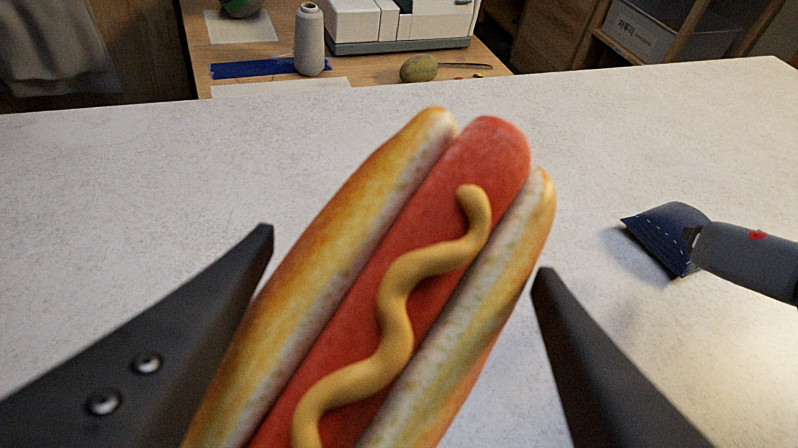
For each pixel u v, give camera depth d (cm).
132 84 112.7
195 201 42.6
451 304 10.4
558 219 46.6
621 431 6.9
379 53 93.8
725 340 39.0
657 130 60.2
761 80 74.0
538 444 31.4
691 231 36.7
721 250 27.4
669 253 42.6
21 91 100.1
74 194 41.5
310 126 52.2
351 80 85.7
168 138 48.0
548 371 35.2
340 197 11.0
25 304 33.9
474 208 9.4
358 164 48.8
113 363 6.6
